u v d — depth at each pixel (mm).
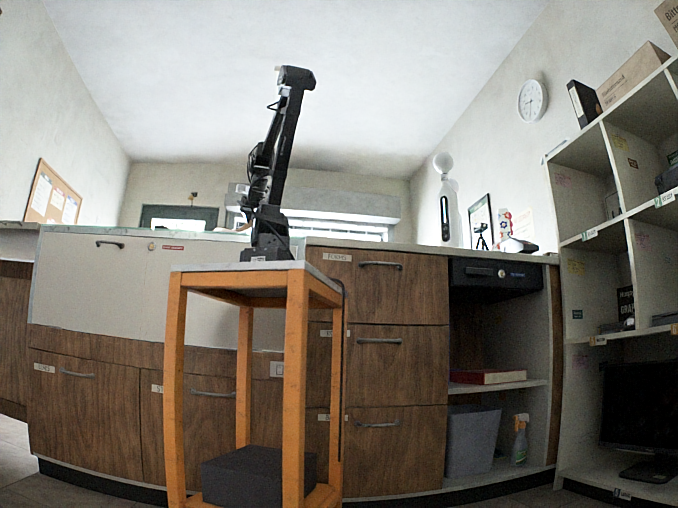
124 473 947
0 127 1536
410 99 3047
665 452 758
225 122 3422
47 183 2270
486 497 1180
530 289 1350
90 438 950
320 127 3545
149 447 987
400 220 4470
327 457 1077
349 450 1092
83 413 966
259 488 678
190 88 2860
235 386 1083
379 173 4477
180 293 760
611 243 1260
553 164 1444
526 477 1220
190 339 1106
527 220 2217
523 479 1216
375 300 1212
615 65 1317
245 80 2819
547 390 1270
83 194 2946
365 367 1160
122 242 1131
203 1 1933
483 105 2774
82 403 973
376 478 1082
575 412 1210
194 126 3454
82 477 959
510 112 2384
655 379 894
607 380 1127
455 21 2104
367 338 1181
